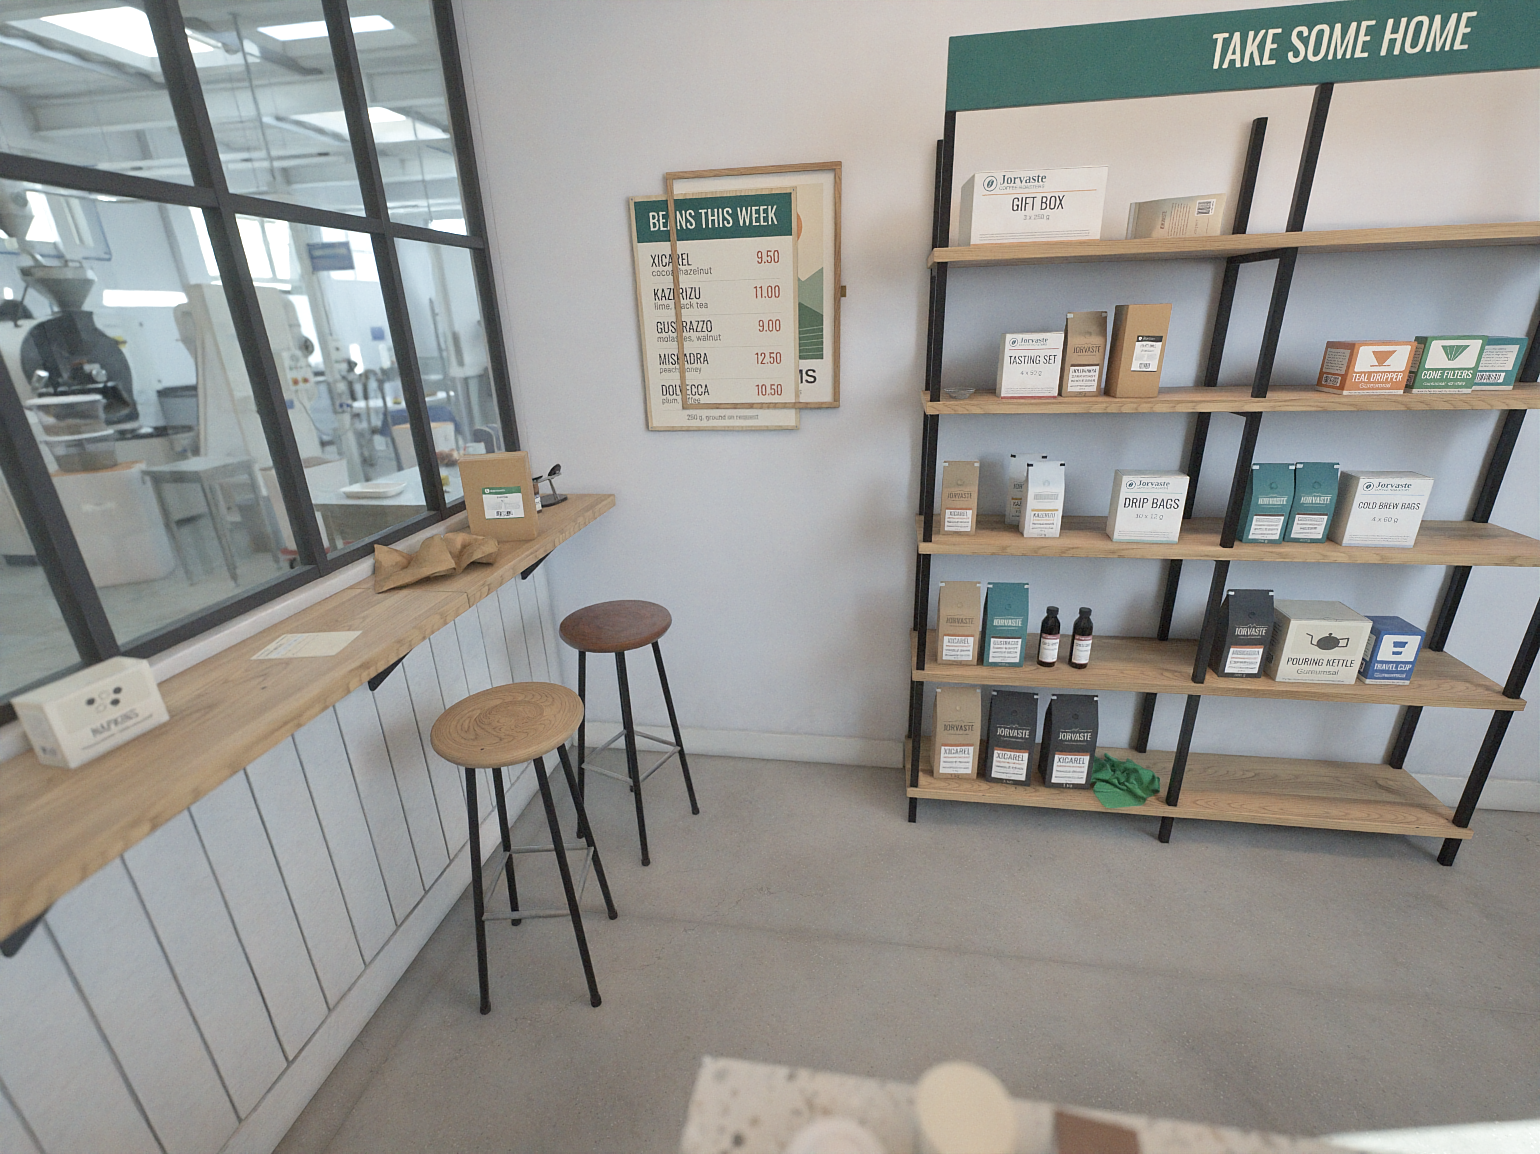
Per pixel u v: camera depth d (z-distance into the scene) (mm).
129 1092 1159
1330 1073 1523
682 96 1940
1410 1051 1562
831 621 2435
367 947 1696
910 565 2318
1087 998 1704
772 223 2003
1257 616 1944
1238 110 1760
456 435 8352
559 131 2020
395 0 5178
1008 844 2201
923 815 2339
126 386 6269
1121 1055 1572
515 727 1546
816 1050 1604
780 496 2304
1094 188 1639
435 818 1944
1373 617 1982
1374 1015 1643
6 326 5663
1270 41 1461
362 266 11543
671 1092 1526
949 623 2083
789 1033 1643
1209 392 1842
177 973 1233
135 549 4708
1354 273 1842
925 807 2377
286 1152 1437
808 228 1999
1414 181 1755
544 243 2137
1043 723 2447
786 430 2224
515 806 2366
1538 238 1559
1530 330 1826
